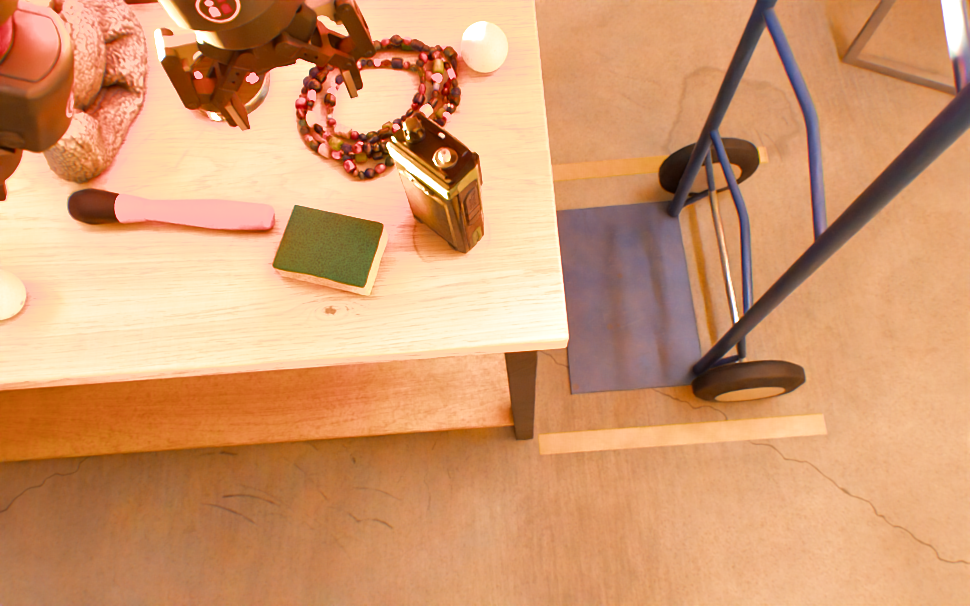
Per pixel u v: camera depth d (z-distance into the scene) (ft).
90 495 4.589
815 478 4.351
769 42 5.363
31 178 2.073
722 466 4.407
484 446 4.536
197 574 4.393
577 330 4.721
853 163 5.005
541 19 5.558
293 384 3.997
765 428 4.463
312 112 2.032
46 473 4.652
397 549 4.368
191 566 4.410
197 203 1.921
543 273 1.882
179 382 4.042
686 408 4.534
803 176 4.997
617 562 4.267
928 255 4.757
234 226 1.927
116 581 4.409
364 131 2.055
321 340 1.860
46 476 4.646
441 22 2.160
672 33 5.442
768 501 4.325
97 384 4.068
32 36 1.148
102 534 4.505
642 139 5.168
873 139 5.054
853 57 5.176
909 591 4.120
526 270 1.887
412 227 1.948
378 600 4.281
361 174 1.980
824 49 5.314
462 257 1.911
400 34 2.155
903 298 4.674
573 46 5.460
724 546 4.259
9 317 1.899
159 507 4.538
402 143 1.559
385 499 4.468
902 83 5.182
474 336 1.838
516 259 1.899
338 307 1.887
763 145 5.093
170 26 2.218
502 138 2.019
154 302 1.924
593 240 4.918
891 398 4.475
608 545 4.301
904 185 2.068
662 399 4.561
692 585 4.201
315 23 1.585
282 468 4.569
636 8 5.536
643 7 5.535
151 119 2.113
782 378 3.944
